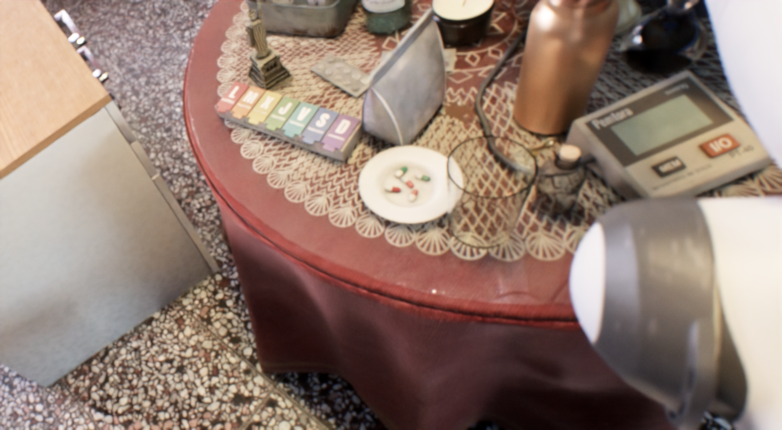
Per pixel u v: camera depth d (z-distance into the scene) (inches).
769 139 9.81
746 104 10.38
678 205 10.79
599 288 11.15
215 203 67.14
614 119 23.26
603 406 30.53
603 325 11.05
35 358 57.68
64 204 44.86
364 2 32.75
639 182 22.19
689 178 21.67
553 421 35.79
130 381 58.74
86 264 51.12
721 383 9.48
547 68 23.14
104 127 41.40
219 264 62.17
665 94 22.94
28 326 53.53
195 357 57.21
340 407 48.97
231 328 57.34
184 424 53.84
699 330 9.61
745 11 10.50
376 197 27.30
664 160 22.02
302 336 45.34
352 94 32.02
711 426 38.58
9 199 42.01
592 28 21.05
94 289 54.20
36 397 62.43
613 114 23.33
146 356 59.59
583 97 24.00
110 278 54.15
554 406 33.20
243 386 53.52
